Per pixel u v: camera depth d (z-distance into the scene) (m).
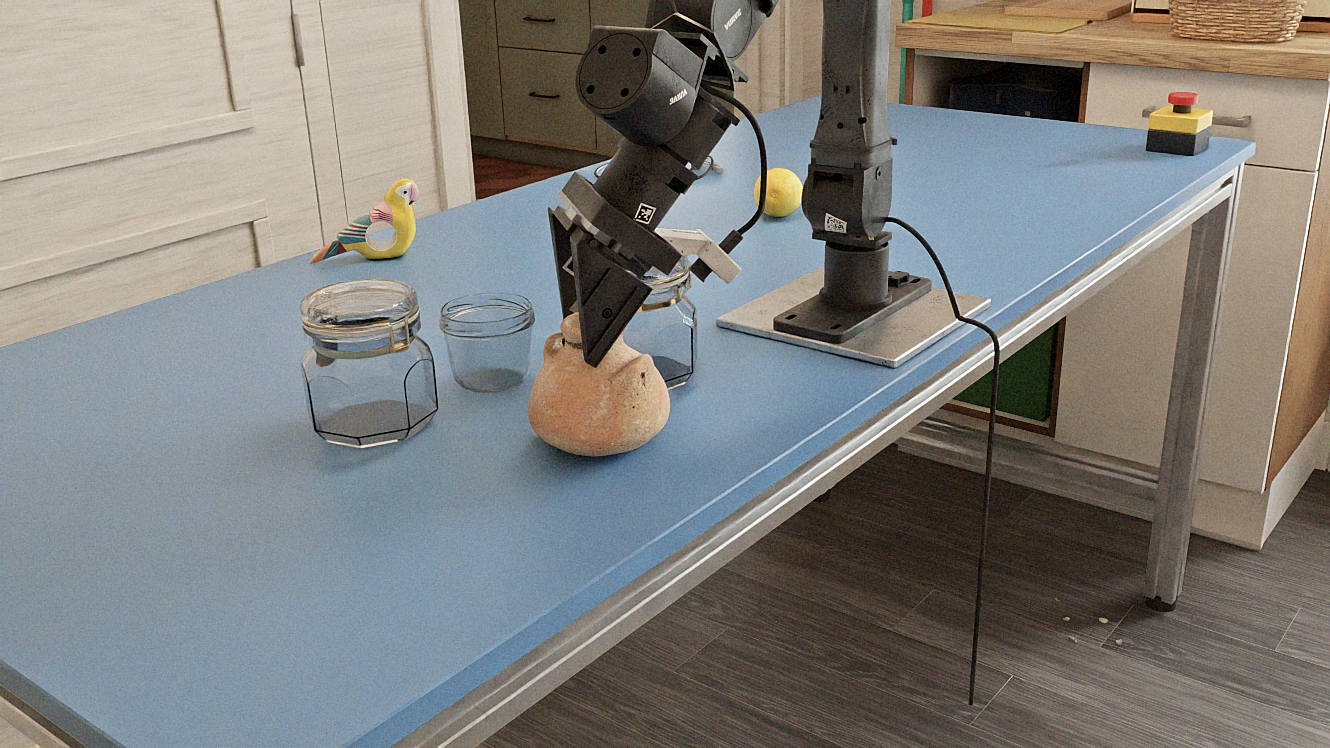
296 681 0.732
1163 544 2.143
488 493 0.938
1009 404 2.545
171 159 1.681
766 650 2.105
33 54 1.513
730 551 0.971
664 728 1.928
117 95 1.604
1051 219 1.549
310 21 1.803
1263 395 2.191
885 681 2.019
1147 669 2.028
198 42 1.675
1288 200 2.066
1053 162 1.811
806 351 1.177
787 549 2.401
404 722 0.712
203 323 1.294
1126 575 2.283
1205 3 2.063
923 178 1.749
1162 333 2.266
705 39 0.890
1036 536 2.418
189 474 0.981
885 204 1.198
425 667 0.741
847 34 1.119
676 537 0.889
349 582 0.830
